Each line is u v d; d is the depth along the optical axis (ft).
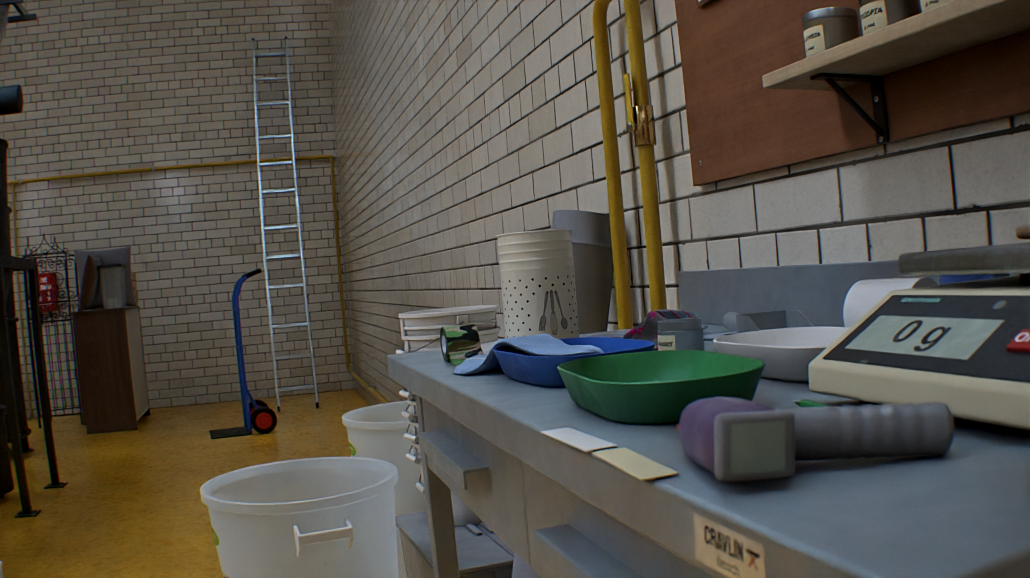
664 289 5.847
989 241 3.224
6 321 12.704
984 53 3.057
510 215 9.601
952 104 3.271
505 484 3.228
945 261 2.088
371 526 6.297
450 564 4.856
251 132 27.169
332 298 27.969
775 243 4.760
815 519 1.276
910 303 2.123
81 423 23.340
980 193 3.249
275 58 27.402
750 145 4.801
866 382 1.967
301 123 27.677
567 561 2.253
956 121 3.261
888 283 3.118
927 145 3.526
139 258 26.028
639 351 3.014
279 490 7.326
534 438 2.344
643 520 1.688
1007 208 3.111
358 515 6.192
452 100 11.797
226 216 26.918
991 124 3.145
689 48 5.353
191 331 26.539
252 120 27.178
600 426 2.248
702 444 1.548
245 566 6.018
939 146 3.454
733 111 4.937
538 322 3.929
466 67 10.939
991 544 1.037
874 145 3.814
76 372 23.089
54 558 10.388
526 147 8.867
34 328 14.836
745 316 3.550
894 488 1.377
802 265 4.250
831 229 4.257
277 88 27.428
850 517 1.260
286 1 27.499
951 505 1.235
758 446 1.461
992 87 3.042
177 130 26.414
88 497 14.037
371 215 20.589
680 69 5.622
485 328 8.148
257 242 27.227
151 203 26.155
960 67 3.197
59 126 25.166
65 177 25.065
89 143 25.497
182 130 26.465
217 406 25.811
